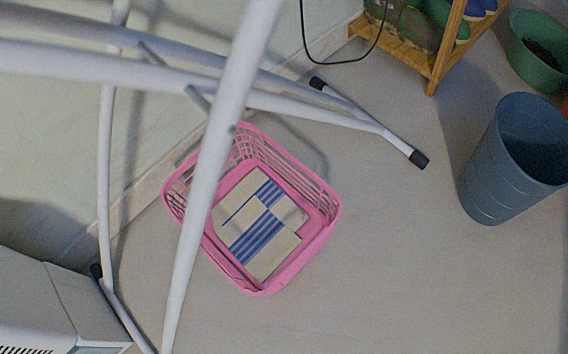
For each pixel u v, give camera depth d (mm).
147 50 284
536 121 548
